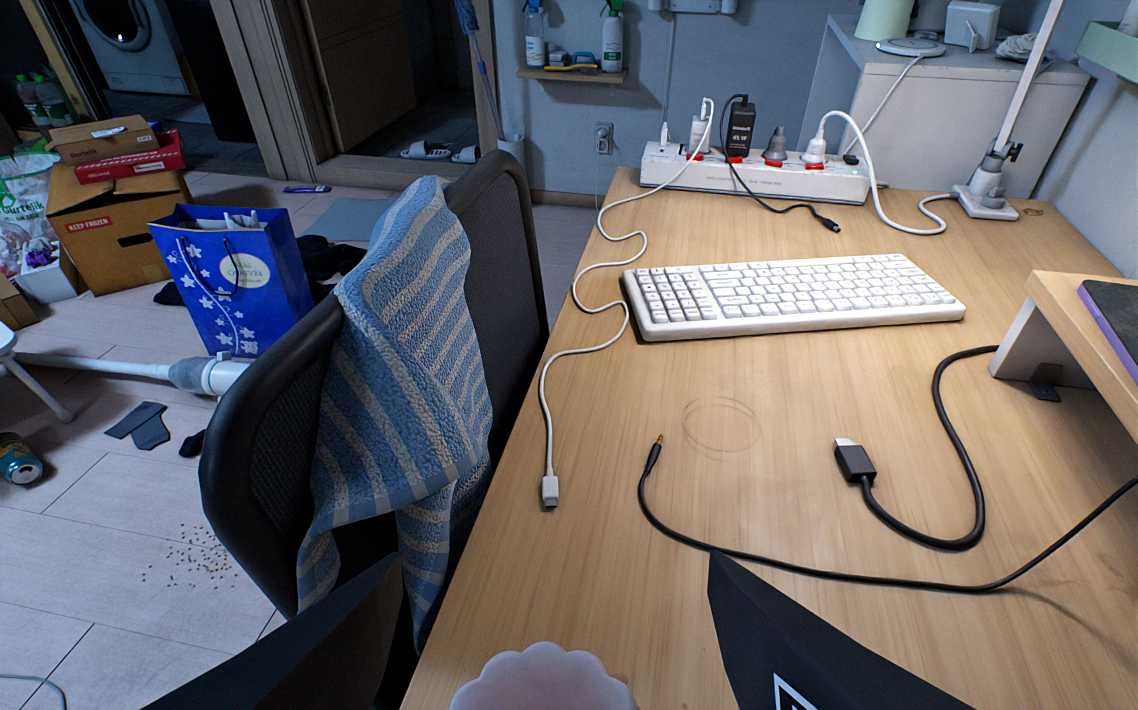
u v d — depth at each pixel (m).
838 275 0.652
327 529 0.317
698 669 0.342
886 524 0.421
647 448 0.476
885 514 0.421
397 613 0.115
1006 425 0.499
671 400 0.520
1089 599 0.377
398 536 0.403
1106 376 0.397
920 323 0.615
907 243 0.752
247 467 0.287
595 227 0.781
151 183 1.948
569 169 2.438
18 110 2.940
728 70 2.094
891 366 0.559
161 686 1.013
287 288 1.556
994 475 0.456
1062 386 0.538
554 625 0.362
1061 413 0.511
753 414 0.507
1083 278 0.485
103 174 1.955
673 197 0.858
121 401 1.566
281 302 1.565
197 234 1.459
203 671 1.033
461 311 0.468
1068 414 0.510
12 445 1.359
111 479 1.362
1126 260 0.708
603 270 0.694
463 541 0.505
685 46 2.074
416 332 0.401
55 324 1.834
